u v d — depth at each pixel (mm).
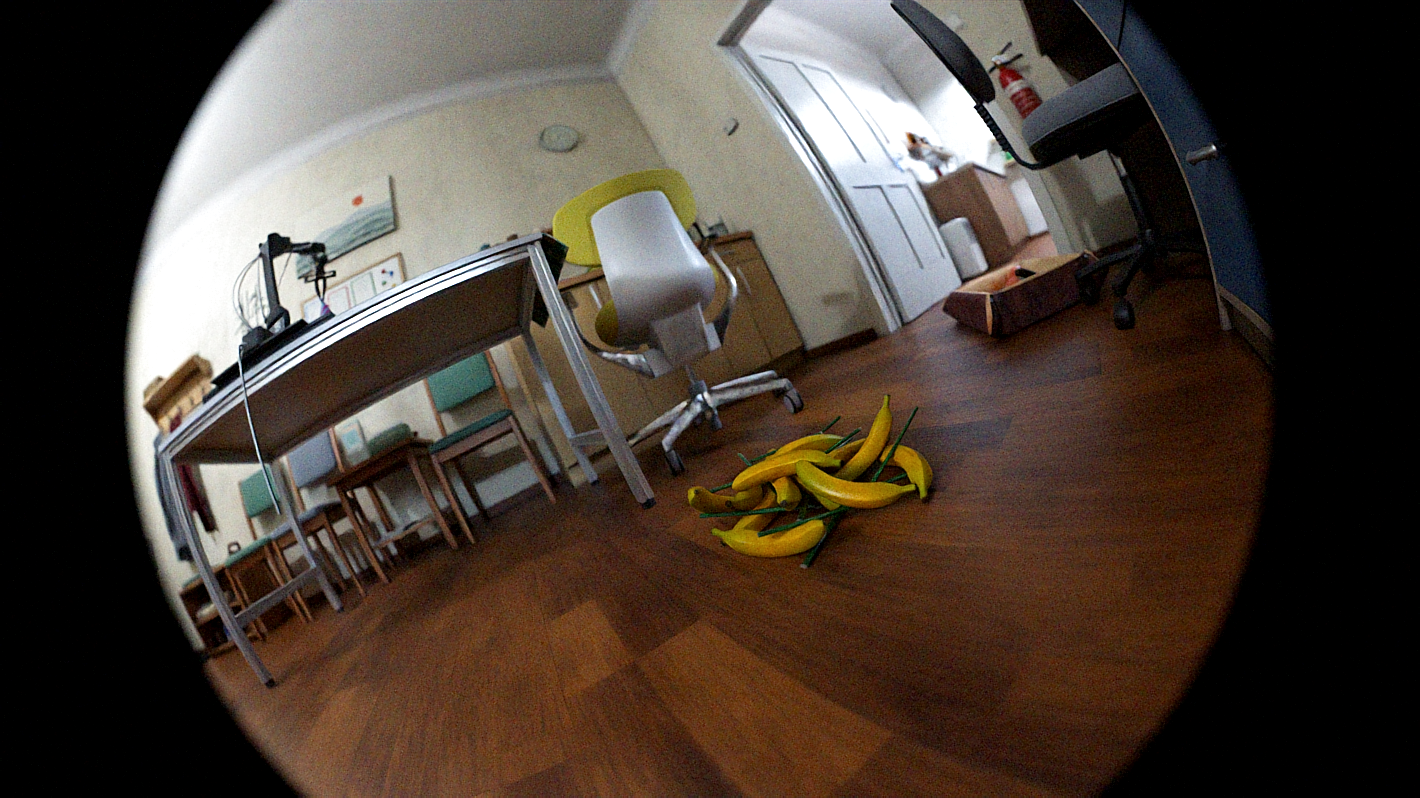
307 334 536
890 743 139
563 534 962
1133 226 597
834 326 2098
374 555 1085
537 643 431
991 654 159
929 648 201
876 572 328
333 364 715
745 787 147
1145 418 213
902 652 213
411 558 1476
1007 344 718
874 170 1977
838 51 2755
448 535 1276
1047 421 365
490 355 1831
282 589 546
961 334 1043
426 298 723
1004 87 720
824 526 397
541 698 301
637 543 701
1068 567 172
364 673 378
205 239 758
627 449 894
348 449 1274
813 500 561
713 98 1954
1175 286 318
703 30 1674
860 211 1793
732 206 2317
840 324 2056
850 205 1796
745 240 2260
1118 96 194
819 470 491
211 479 780
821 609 316
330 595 821
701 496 508
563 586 615
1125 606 101
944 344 1044
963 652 178
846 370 1439
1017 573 209
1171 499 122
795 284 2202
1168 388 204
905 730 143
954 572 262
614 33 2117
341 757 139
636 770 183
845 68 2661
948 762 102
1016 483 312
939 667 179
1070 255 676
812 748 164
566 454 1601
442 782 155
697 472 1030
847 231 1765
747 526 530
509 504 1815
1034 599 174
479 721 263
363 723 227
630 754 203
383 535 1435
